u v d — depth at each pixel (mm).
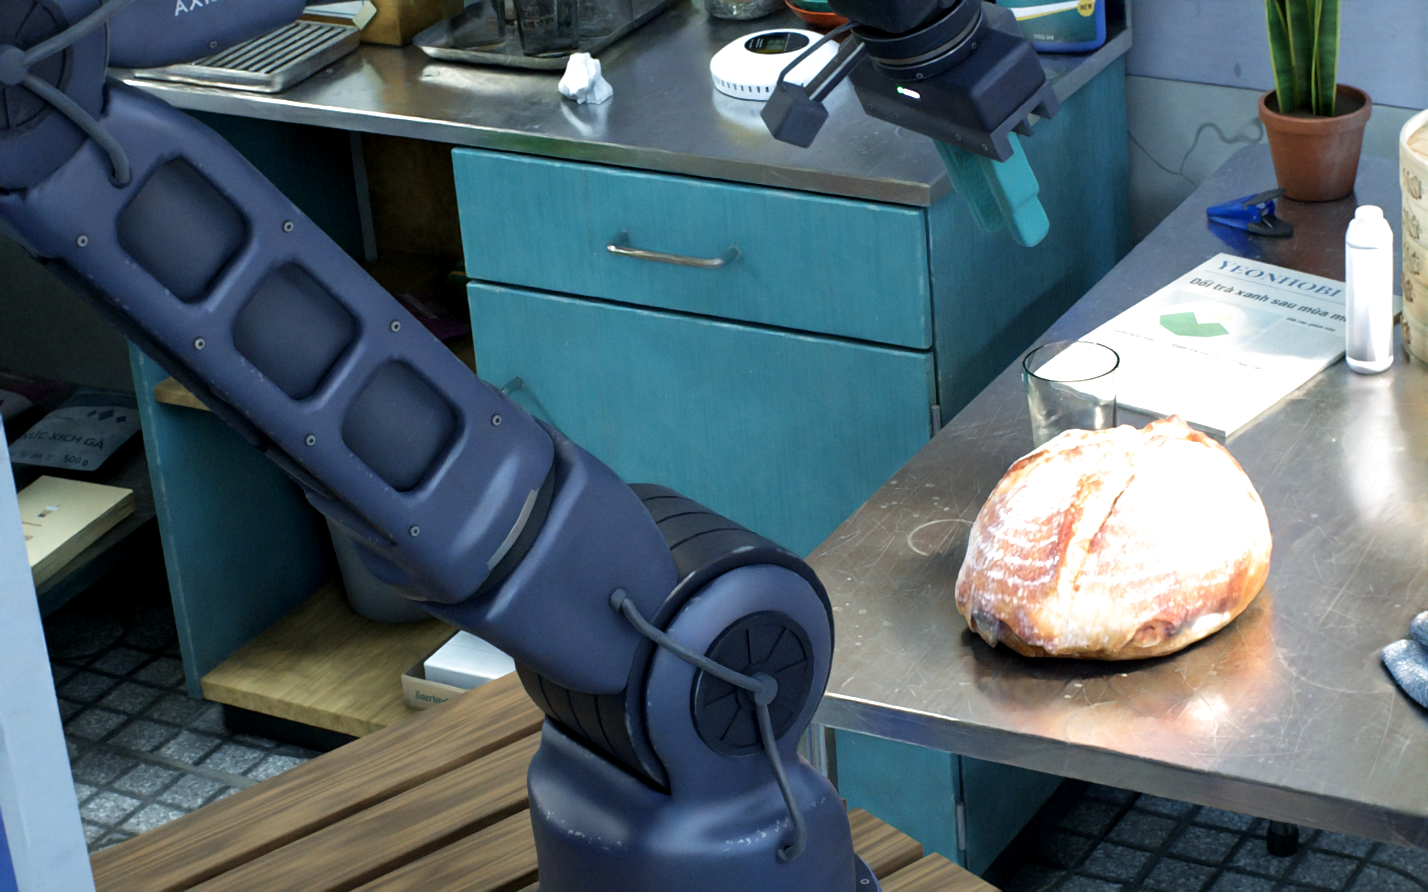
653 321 3200
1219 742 2219
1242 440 2613
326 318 1539
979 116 1718
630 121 3192
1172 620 2297
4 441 1258
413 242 3906
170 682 3961
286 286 1520
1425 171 2632
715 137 3134
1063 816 3525
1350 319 2687
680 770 1716
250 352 1521
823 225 3054
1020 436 2654
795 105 1720
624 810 1743
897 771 3278
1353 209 3006
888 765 3281
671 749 1707
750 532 1742
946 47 1723
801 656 1732
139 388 3631
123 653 4035
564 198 3196
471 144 3232
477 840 2006
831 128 3128
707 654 1693
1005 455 2626
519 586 1628
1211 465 2365
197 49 1444
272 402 1515
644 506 1671
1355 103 3029
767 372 3155
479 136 3223
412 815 2037
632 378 3243
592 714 1724
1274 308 2816
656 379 3228
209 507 3753
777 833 1741
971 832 3299
